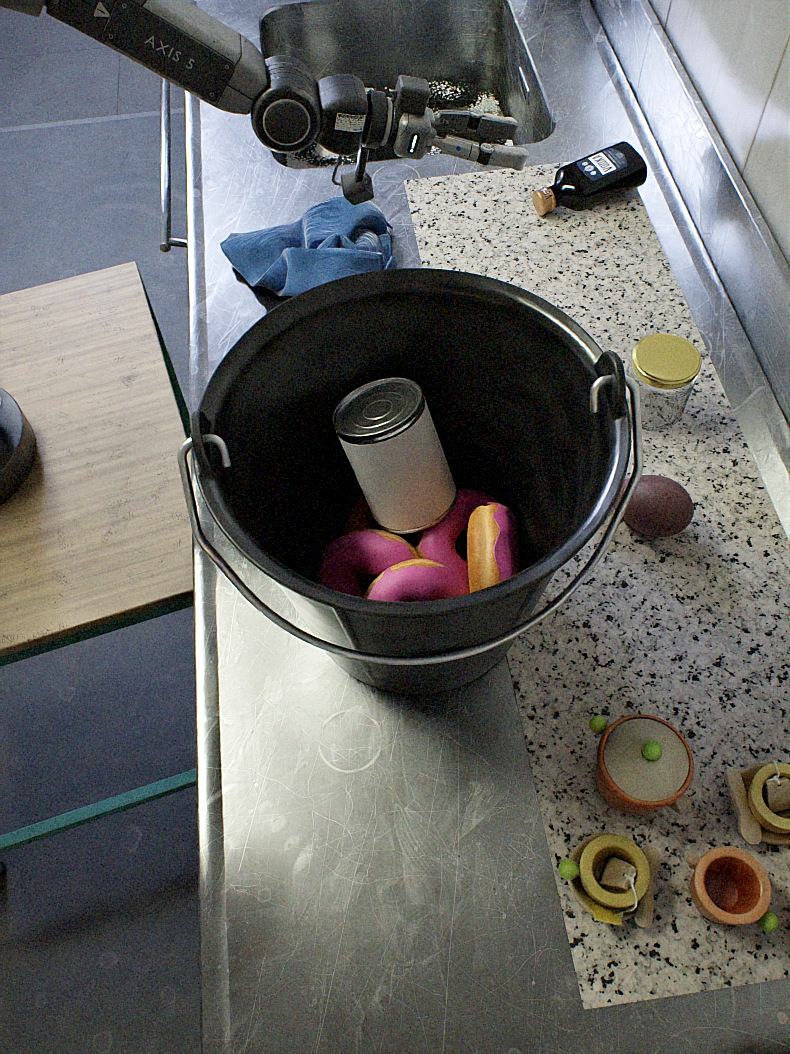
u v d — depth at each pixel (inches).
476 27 58.82
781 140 36.39
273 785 30.36
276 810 29.91
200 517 35.97
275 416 29.09
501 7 56.97
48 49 117.81
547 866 28.70
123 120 109.00
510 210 45.22
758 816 28.20
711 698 31.41
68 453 45.27
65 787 66.15
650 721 28.09
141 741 67.81
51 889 62.41
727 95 40.47
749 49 38.00
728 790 29.72
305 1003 26.88
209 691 32.07
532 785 30.07
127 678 70.54
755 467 36.49
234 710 31.81
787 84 35.41
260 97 28.53
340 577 31.45
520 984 26.96
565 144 47.95
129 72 114.43
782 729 30.74
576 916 27.85
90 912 61.53
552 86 50.72
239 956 27.61
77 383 47.72
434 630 24.63
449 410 31.99
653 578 33.97
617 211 44.92
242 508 26.45
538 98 51.47
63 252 96.87
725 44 40.04
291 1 56.32
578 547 22.70
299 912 28.22
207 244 44.71
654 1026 26.27
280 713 31.69
